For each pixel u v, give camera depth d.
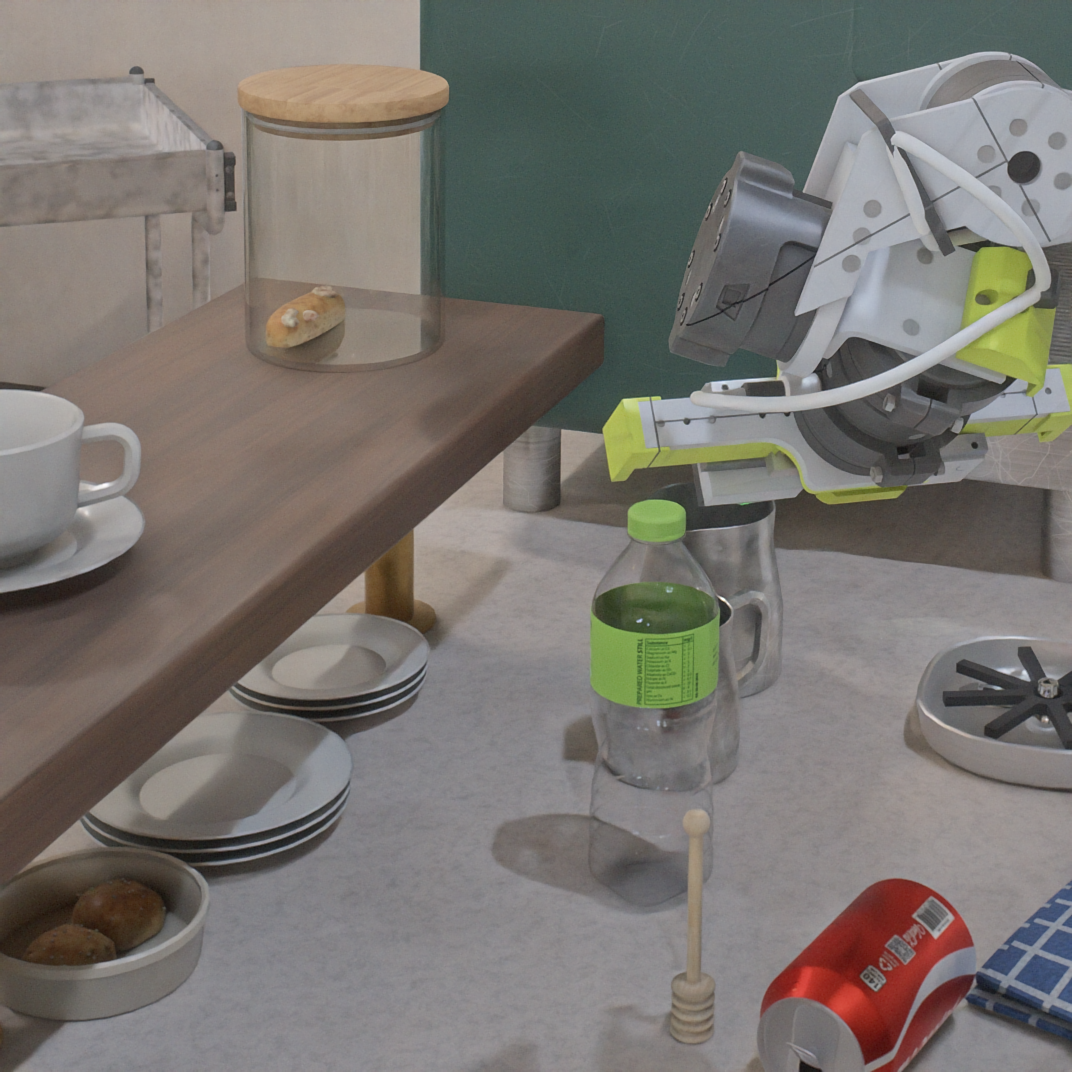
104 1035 1.041
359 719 1.354
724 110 1.547
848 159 0.815
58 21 4.276
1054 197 0.772
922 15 1.498
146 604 1.015
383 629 1.417
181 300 4.306
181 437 1.227
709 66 1.544
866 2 1.507
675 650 1.128
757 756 1.322
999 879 1.195
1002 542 1.649
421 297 1.499
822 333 0.780
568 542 1.629
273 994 1.076
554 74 1.576
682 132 1.557
